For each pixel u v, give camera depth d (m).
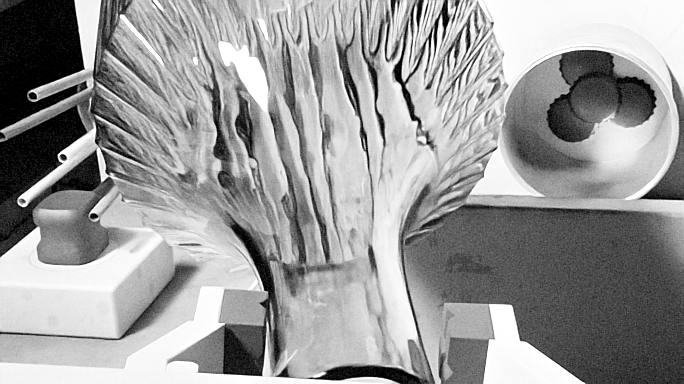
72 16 1.452
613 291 0.573
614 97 0.831
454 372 0.278
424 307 0.599
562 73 0.840
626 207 0.562
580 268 0.573
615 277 0.570
